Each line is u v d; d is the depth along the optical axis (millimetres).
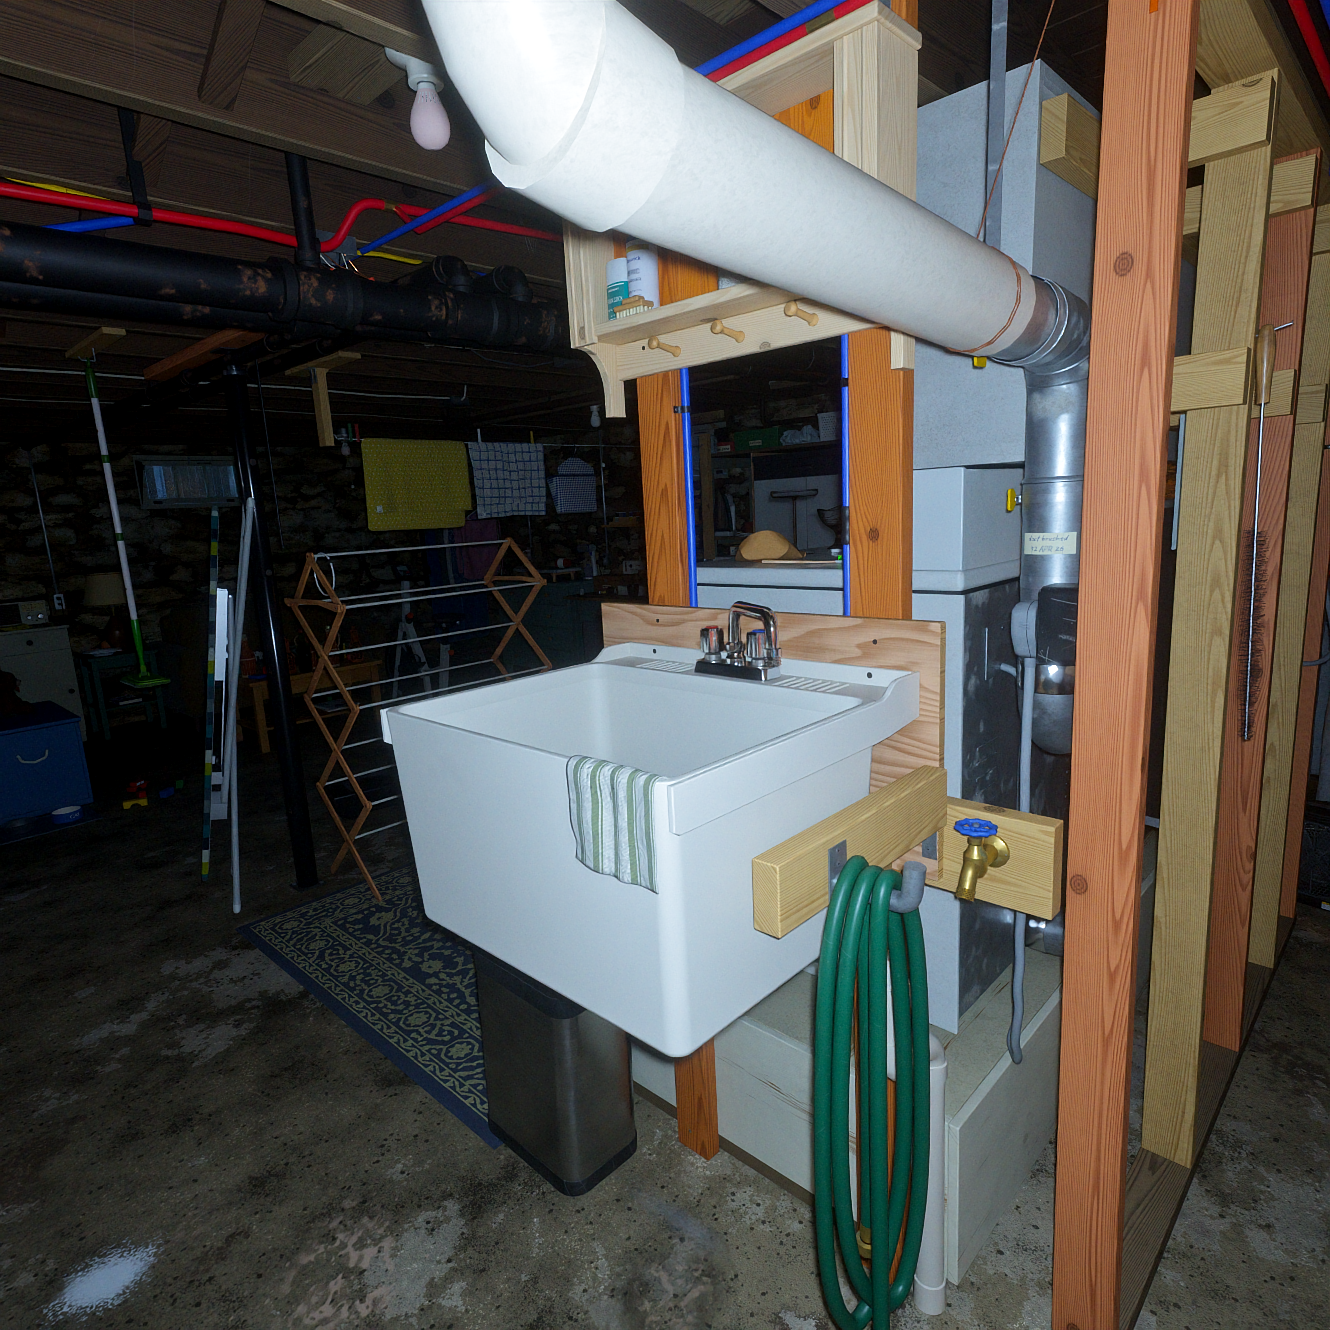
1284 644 2184
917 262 802
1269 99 1286
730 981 998
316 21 1467
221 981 2624
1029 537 1282
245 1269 1607
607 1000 1019
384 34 1148
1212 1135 1805
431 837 1249
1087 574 1132
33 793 4272
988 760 1599
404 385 4340
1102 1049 1232
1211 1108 1831
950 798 1282
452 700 1350
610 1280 1538
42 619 5714
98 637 6113
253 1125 1987
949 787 1519
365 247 1980
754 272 714
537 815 1035
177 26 1319
